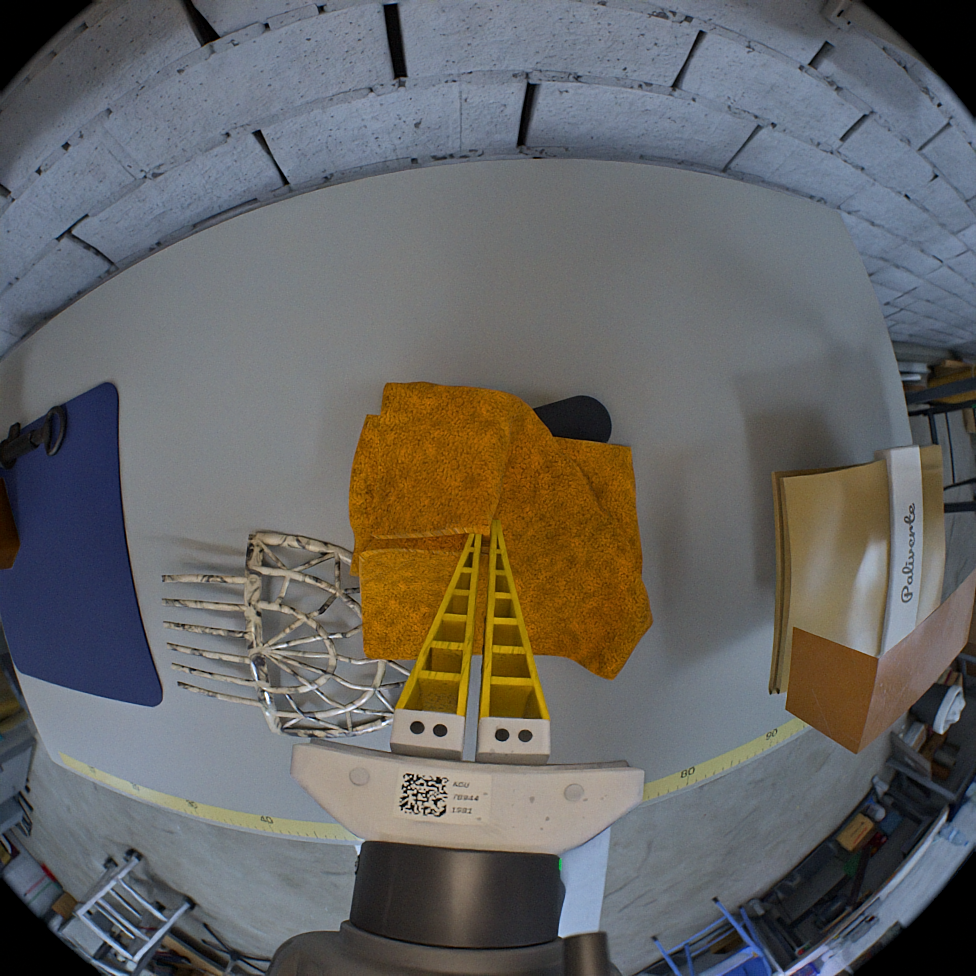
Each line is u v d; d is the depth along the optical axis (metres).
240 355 0.293
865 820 1.028
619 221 0.304
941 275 0.427
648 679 0.293
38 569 0.276
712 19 0.126
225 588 0.287
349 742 0.286
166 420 0.289
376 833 0.083
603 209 0.304
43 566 0.276
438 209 0.300
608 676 0.251
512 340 0.298
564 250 0.301
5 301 0.235
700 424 0.299
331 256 0.297
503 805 0.092
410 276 0.298
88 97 0.091
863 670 0.102
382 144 0.309
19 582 0.274
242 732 0.283
